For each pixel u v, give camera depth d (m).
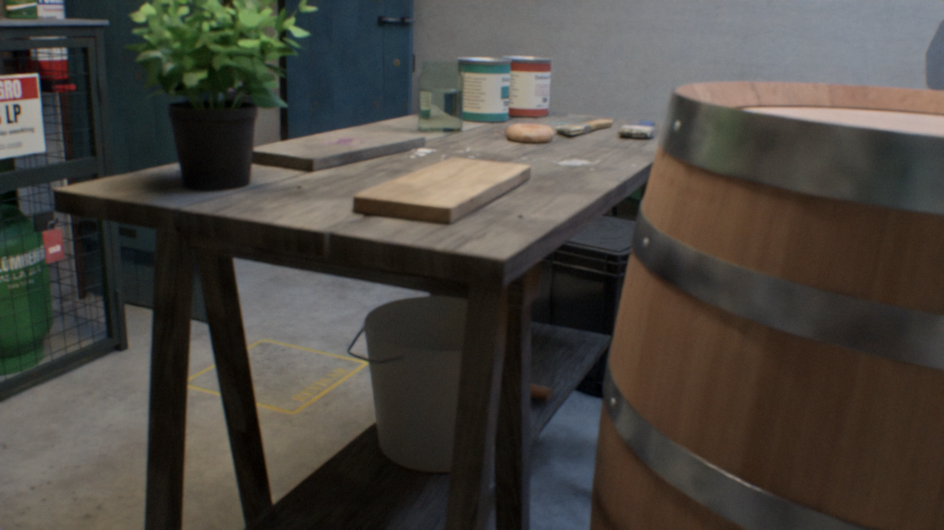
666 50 3.602
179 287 1.134
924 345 0.626
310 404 2.269
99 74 2.318
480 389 0.966
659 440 0.812
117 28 2.661
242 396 1.300
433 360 1.316
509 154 1.393
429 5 3.983
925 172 0.618
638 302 0.872
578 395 2.386
